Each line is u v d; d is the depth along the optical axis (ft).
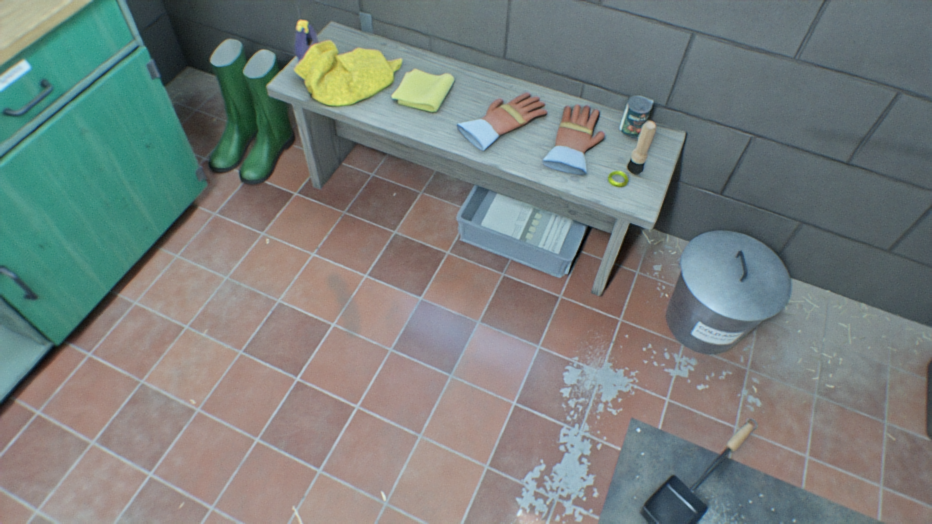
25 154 4.697
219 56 6.917
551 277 6.645
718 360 6.128
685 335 6.061
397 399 5.805
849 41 4.661
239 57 6.819
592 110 5.997
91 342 6.052
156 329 6.156
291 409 5.720
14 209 4.776
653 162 5.616
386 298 6.438
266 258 6.687
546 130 5.818
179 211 6.570
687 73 5.437
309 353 6.052
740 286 5.472
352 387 5.862
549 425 5.700
